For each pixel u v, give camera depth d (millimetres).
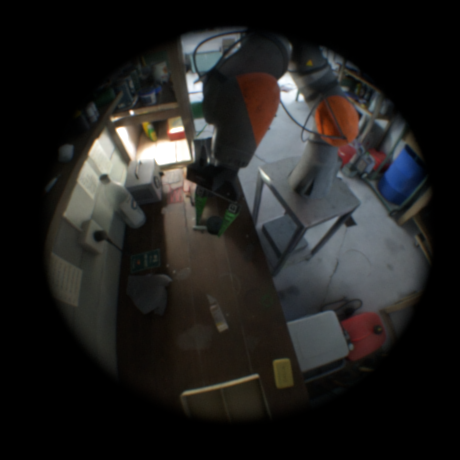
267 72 375
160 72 839
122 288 611
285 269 1526
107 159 676
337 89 511
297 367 483
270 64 356
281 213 1861
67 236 411
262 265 665
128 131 984
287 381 443
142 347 509
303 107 3363
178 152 1041
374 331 1062
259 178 1074
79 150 356
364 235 1712
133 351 500
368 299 1366
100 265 535
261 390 378
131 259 673
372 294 1387
